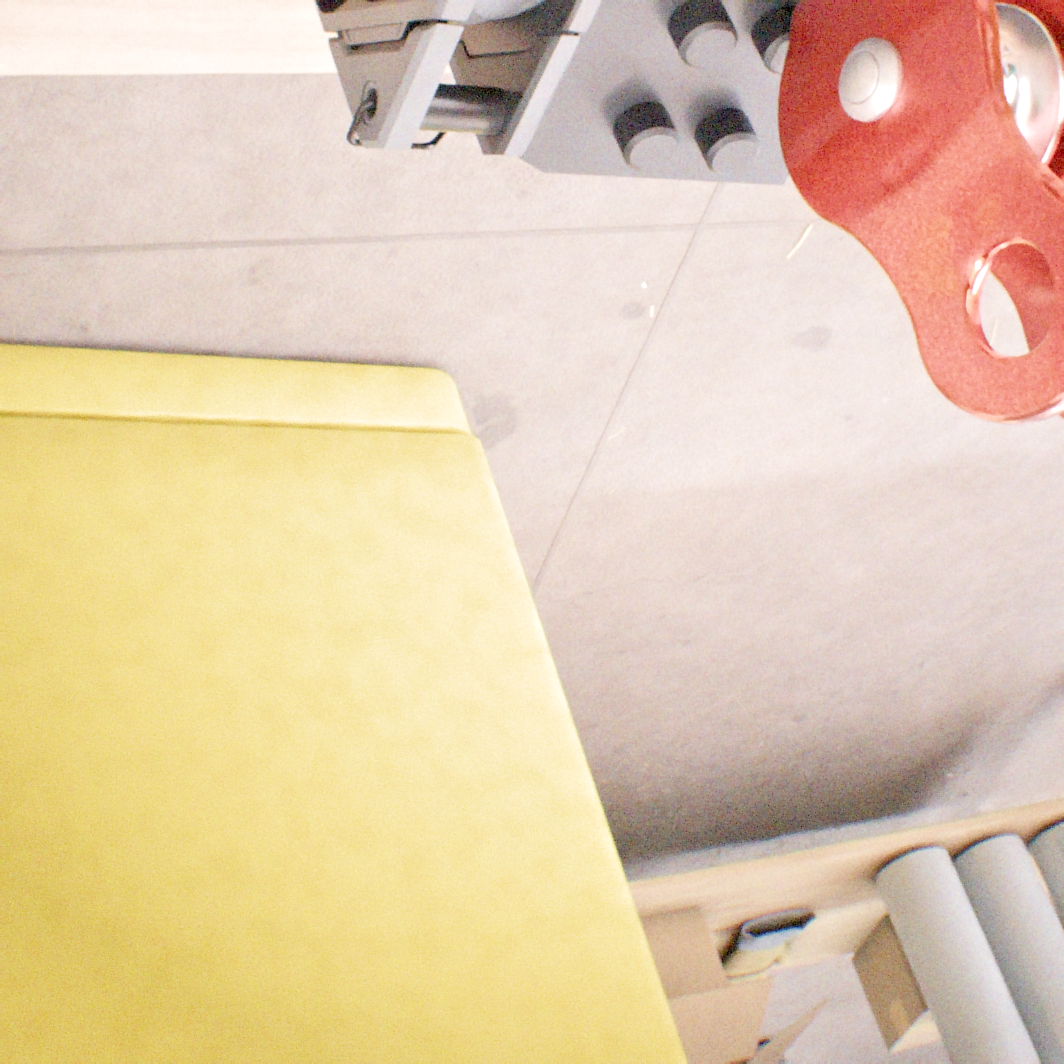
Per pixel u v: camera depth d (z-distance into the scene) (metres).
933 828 2.954
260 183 1.786
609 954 1.669
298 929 1.558
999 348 2.376
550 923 1.664
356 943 1.572
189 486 1.802
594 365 2.144
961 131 0.281
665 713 2.799
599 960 1.660
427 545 1.881
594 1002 1.631
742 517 2.472
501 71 0.325
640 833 3.077
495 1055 1.559
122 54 0.483
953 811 3.431
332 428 1.941
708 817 3.114
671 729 2.843
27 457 1.743
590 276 2.031
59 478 1.744
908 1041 3.131
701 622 2.637
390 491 1.905
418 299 1.972
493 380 2.107
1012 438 2.543
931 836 2.946
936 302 0.282
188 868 1.551
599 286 2.048
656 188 1.964
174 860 1.550
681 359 2.186
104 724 1.603
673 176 0.344
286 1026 1.498
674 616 2.602
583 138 0.329
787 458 2.405
